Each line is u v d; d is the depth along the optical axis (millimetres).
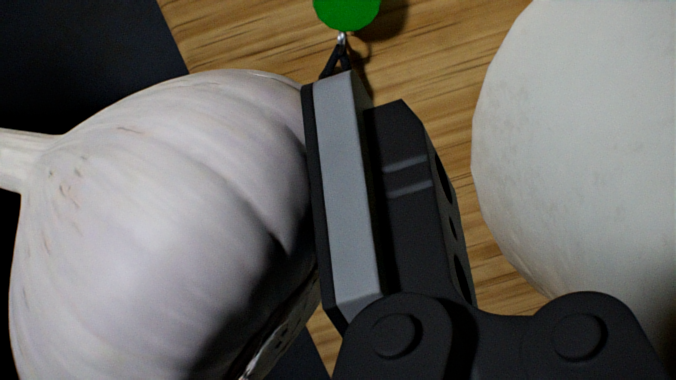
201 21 484
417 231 152
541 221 483
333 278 147
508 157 491
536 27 477
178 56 1501
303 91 167
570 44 465
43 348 165
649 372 125
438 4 485
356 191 153
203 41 489
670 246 413
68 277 162
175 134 166
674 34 441
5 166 189
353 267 147
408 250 151
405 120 163
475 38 493
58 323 163
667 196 418
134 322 160
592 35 459
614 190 438
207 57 492
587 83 457
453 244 156
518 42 482
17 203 1601
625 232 431
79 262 161
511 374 136
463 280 157
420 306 139
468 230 542
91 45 1488
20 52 1488
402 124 163
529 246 502
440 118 512
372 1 465
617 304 131
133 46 1491
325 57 495
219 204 161
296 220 168
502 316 141
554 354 130
